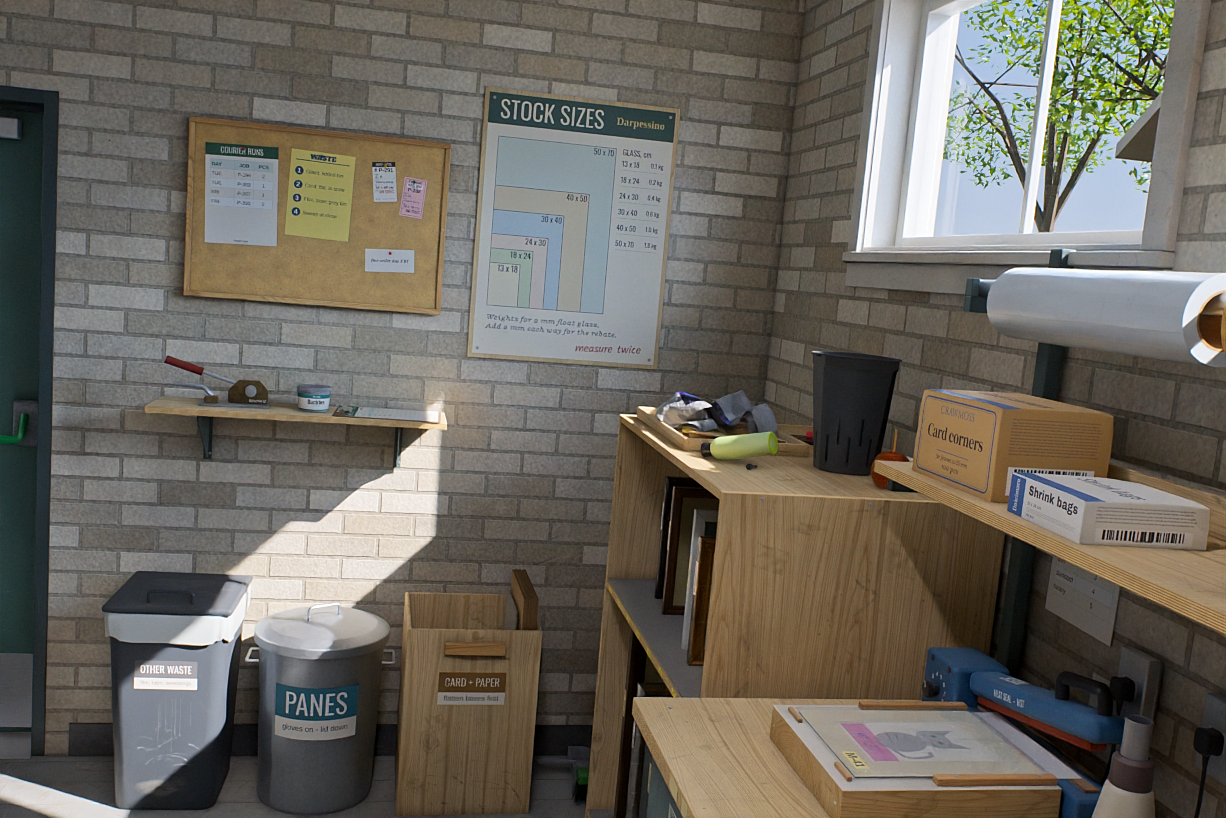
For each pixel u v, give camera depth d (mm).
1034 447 1746
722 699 2113
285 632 3252
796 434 3029
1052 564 2087
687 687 2379
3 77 3222
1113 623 1903
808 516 2153
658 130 3587
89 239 3325
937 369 2586
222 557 3528
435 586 3669
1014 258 2232
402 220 3463
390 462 3585
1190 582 1324
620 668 3220
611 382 3684
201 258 3369
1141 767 1453
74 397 3379
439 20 3424
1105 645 1926
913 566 2209
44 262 3307
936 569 2220
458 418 3606
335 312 3488
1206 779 1674
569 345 3631
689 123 3612
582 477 3711
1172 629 1765
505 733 3357
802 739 1806
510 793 3387
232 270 3390
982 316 2400
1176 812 1732
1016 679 1955
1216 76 1742
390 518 3610
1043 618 2112
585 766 3754
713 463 2434
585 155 3555
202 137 3322
